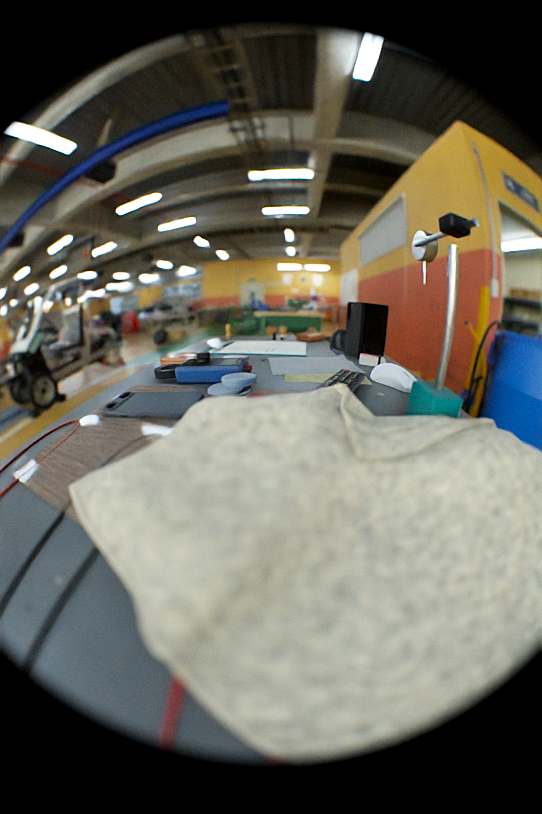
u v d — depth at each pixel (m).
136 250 6.540
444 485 0.121
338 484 0.154
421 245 0.241
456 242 1.096
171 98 0.973
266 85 0.999
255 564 0.087
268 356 0.595
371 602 0.074
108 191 2.356
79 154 1.376
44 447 0.185
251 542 0.094
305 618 0.071
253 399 0.210
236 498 0.121
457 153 0.563
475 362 0.700
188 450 0.161
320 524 0.129
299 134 1.749
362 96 0.966
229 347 0.708
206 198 5.148
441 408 0.206
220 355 0.617
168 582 0.074
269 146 2.037
